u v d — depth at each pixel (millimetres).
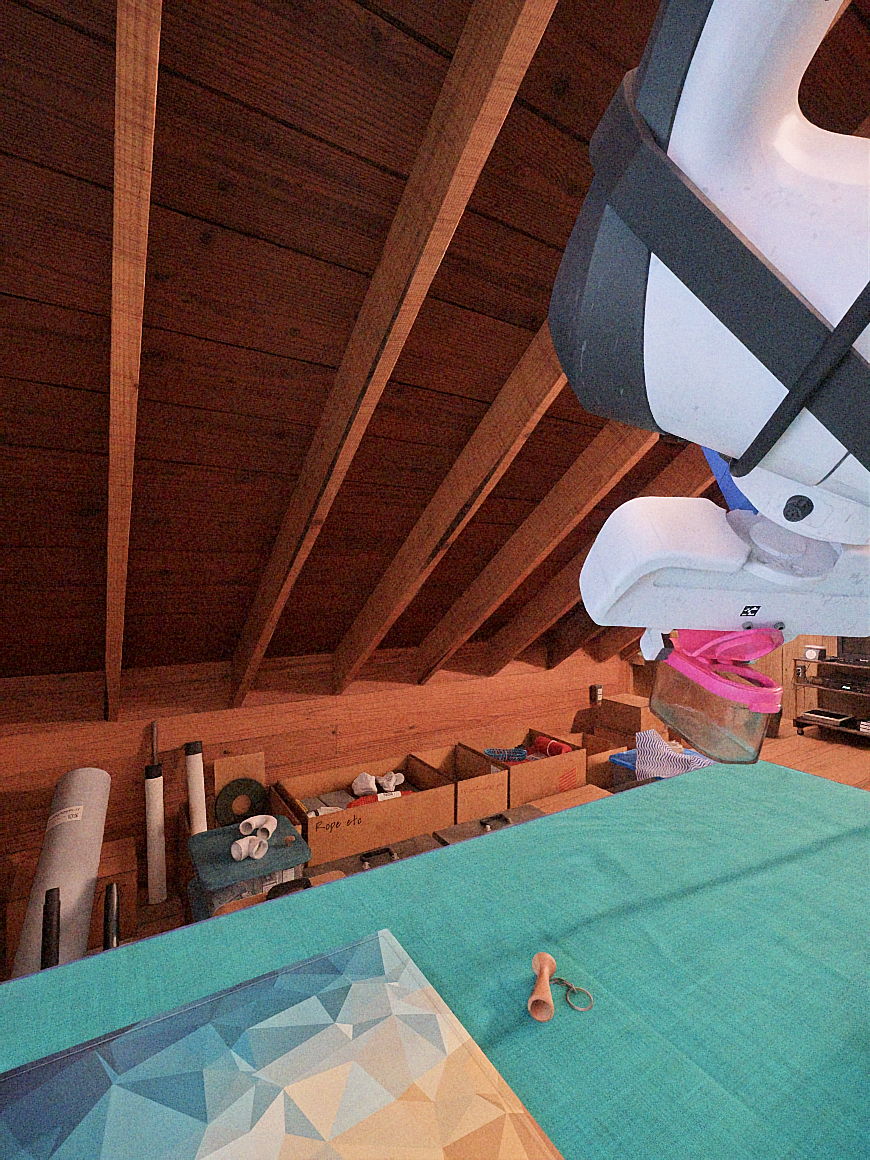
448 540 1760
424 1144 377
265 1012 489
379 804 2142
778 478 257
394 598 2041
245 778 2272
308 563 1909
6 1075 426
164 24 749
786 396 149
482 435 1575
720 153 141
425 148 945
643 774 2642
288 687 2461
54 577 1578
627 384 181
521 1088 421
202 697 2266
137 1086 418
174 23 751
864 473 159
